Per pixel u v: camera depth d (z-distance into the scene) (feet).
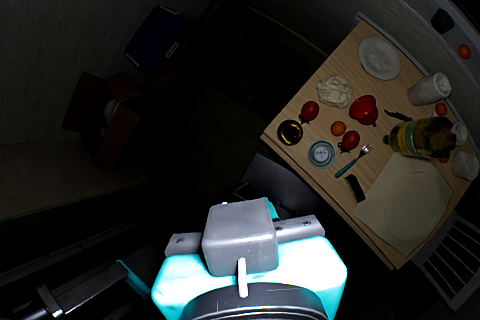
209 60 4.313
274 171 4.136
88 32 2.435
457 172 1.343
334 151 1.898
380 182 1.808
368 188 1.875
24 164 2.346
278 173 4.113
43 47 1.836
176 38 3.172
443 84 1.048
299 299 0.192
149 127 4.512
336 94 1.672
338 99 1.697
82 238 3.964
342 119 1.906
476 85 0.868
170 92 4.192
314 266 0.245
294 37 4.108
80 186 3.306
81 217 3.428
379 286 3.417
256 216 0.285
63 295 0.560
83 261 4.234
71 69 2.690
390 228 1.745
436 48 1.189
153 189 5.818
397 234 1.718
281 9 3.324
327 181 2.019
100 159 3.679
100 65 3.234
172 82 3.978
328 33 2.960
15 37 1.187
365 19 1.728
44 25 1.562
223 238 0.244
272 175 4.157
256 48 2.996
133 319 1.245
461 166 1.252
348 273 4.193
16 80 1.696
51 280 3.111
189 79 4.351
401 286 3.354
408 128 1.103
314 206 3.931
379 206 1.800
